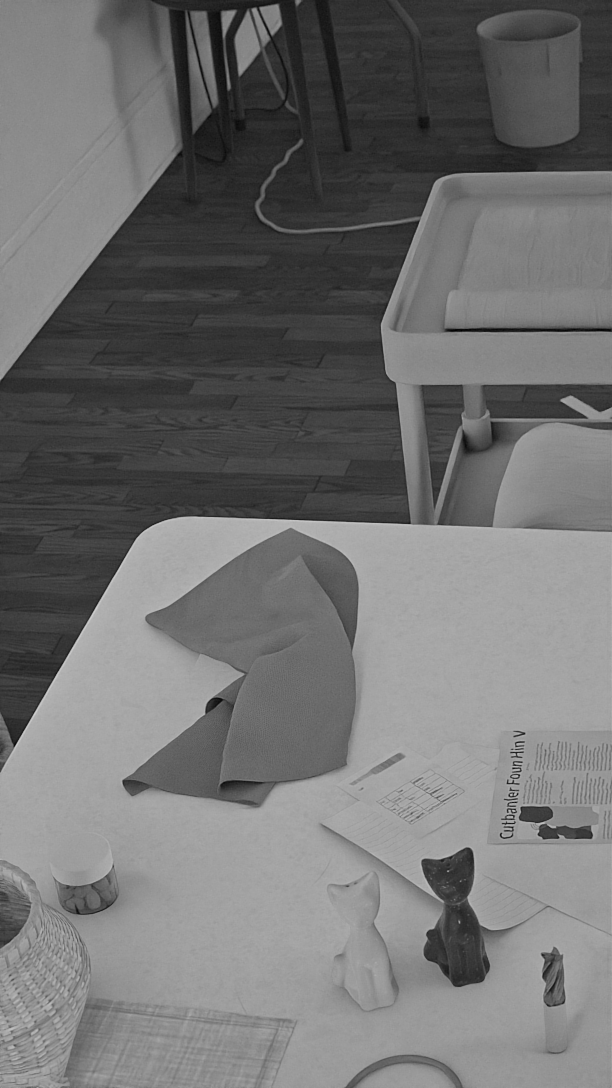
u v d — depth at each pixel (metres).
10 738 3.174
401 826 1.769
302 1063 1.552
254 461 3.842
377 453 3.816
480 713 1.891
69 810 1.840
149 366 4.212
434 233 2.504
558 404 3.894
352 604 2.059
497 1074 1.519
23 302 4.337
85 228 4.639
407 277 2.362
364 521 3.625
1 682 3.342
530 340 2.203
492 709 1.894
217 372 4.155
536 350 2.208
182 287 4.510
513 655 1.960
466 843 1.741
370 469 3.771
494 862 1.717
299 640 1.927
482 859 1.722
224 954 1.663
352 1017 1.588
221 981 1.637
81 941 1.578
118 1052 1.581
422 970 1.622
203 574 2.138
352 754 1.863
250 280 4.500
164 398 4.089
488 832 1.749
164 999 1.627
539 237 2.443
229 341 4.264
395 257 4.516
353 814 1.792
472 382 2.243
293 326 4.289
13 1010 1.501
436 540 2.142
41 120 4.407
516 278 2.362
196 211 4.855
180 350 4.256
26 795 1.865
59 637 3.432
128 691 1.982
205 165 5.094
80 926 1.710
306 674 1.914
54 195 4.473
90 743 1.920
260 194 4.897
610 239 2.421
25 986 1.509
